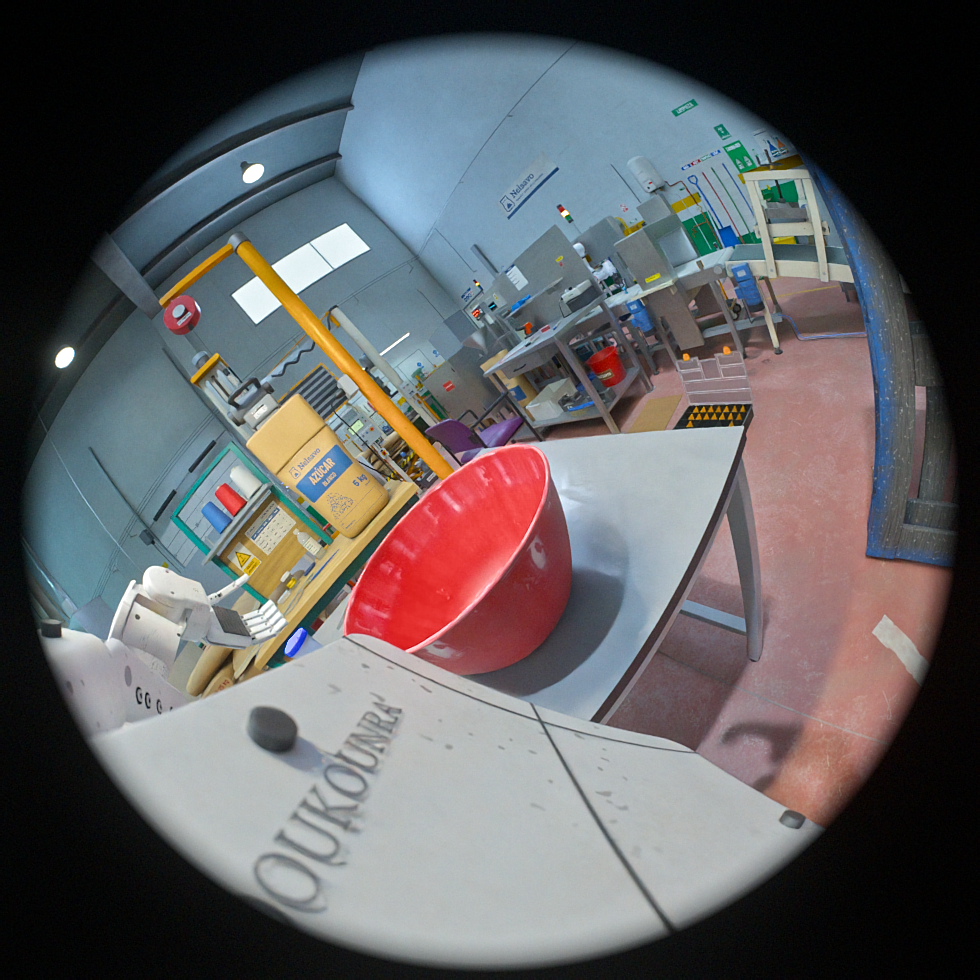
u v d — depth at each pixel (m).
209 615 0.344
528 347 1.952
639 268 1.602
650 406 2.048
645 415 2.010
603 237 2.167
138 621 0.207
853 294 1.016
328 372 4.796
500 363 2.278
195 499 5.078
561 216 3.937
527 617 0.231
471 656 0.222
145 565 4.468
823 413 0.928
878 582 0.444
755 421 1.248
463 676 0.344
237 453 1.081
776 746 0.431
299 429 0.905
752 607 0.498
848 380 0.865
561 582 0.261
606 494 0.424
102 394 3.431
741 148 1.321
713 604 0.874
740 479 0.343
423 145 3.678
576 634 0.293
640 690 0.841
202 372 1.417
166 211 2.217
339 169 4.992
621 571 0.313
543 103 2.143
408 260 6.532
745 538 0.399
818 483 0.805
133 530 4.281
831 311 1.161
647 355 2.260
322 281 5.893
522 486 0.390
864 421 0.715
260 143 2.530
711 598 0.895
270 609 0.494
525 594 0.219
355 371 1.151
